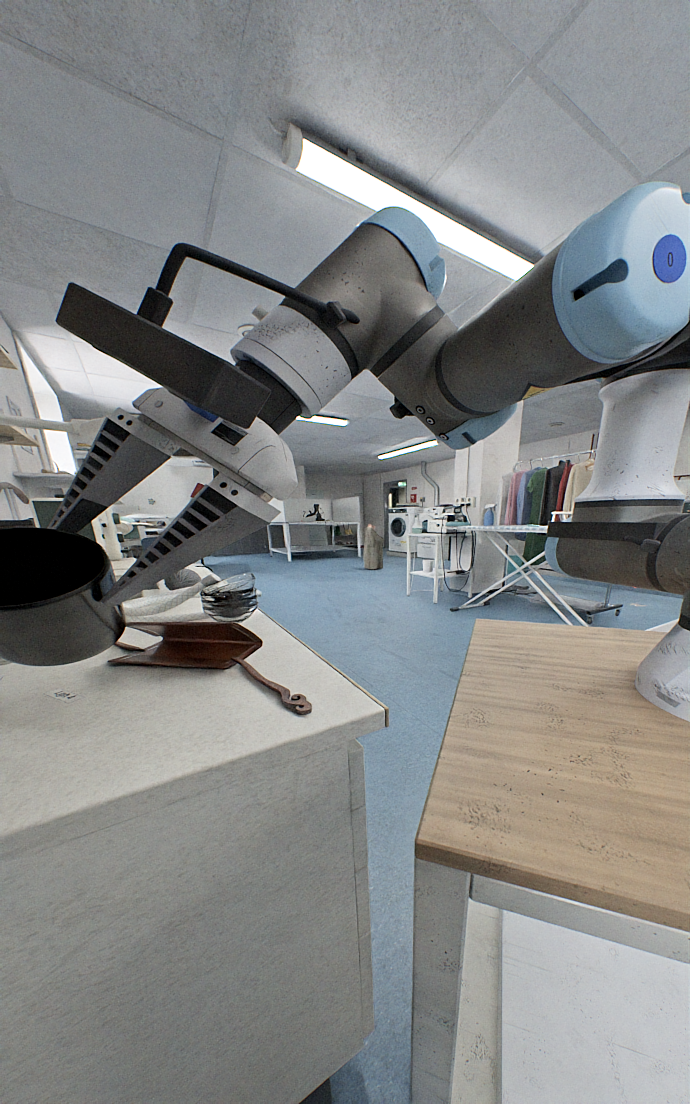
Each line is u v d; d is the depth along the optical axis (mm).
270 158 1130
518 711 286
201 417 220
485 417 256
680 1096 359
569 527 364
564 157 1134
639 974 454
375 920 696
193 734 303
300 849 333
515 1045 394
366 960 439
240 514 210
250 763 280
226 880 299
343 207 1309
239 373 154
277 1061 396
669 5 799
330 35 844
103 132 1050
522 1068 378
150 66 898
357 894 397
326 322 204
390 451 6052
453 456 6590
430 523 3334
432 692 1608
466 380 210
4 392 1755
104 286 1739
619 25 830
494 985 507
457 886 173
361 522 9975
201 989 315
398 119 1022
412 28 833
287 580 4604
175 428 223
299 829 327
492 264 1507
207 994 320
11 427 925
